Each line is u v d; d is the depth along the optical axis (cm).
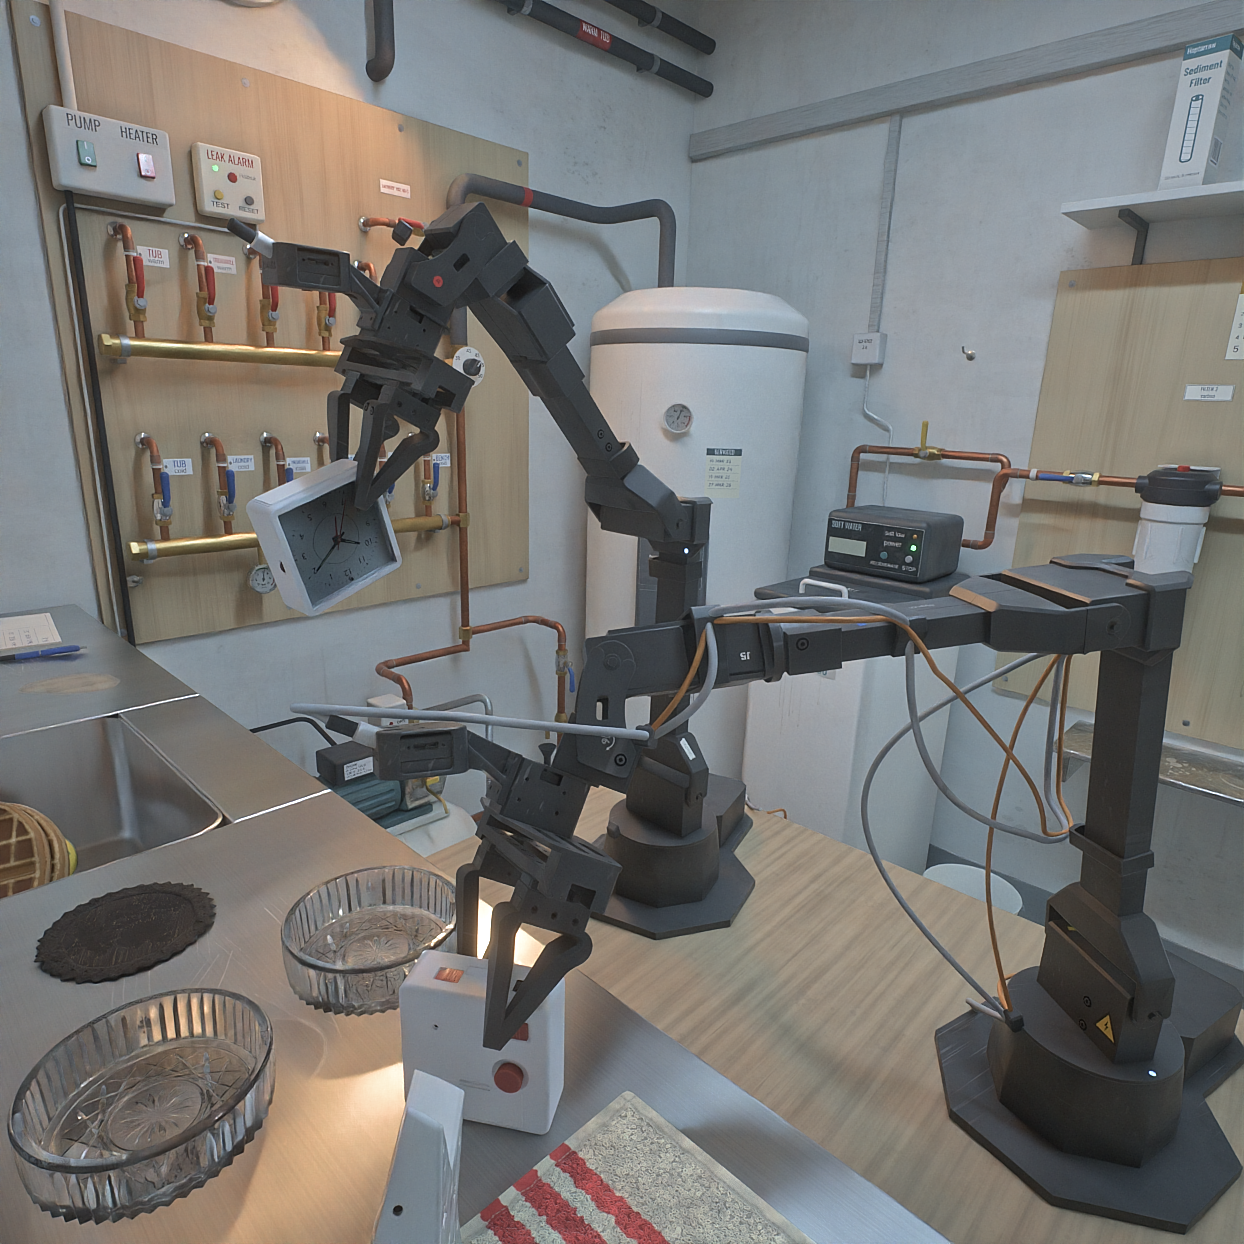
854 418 223.6
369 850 73.3
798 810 191.2
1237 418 164.0
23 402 141.4
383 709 42.5
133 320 143.7
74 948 59.1
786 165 224.5
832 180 216.1
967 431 203.0
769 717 192.4
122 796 103.7
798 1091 65.4
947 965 80.9
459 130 189.3
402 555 200.6
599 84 215.3
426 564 206.1
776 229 230.1
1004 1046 63.9
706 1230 40.2
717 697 214.4
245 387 165.8
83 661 120.6
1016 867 213.8
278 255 50.3
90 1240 39.1
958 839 223.8
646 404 196.3
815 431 232.6
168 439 157.6
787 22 217.2
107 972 56.6
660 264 203.2
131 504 155.4
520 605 233.9
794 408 205.8
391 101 176.5
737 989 76.6
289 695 188.6
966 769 218.7
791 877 95.2
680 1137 45.2
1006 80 180.1
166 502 150.7
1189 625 176.0
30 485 144.6
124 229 140.4
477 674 227.8
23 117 133.5
